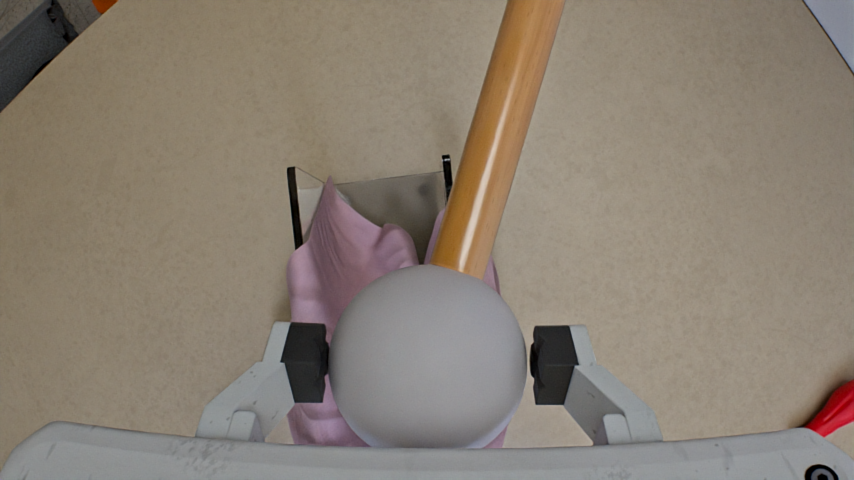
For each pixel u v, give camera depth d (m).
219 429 0.125
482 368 0.143
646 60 0.437
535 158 0.434
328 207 0.400
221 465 0.109
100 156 0.428
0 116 0.426
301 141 0.431
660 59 0.437
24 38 1.126
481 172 0.168
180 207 0.428
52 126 0.427
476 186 0.168
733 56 0.438
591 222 0.434
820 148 0.438
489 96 0.173
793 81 0.439
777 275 0.436
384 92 0.432
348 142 0.431
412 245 0.404
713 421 0.433
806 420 0.434
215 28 0.431
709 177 0.436
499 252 0.432
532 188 0.433
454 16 0.434
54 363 0.424
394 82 0.433
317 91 0.432
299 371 0.148
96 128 0.428
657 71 0.437
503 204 0.172
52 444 0.109
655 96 0.436
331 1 0.433
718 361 0.434
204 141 0.429
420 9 0.434
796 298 0.436
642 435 0.126
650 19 0.437
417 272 0.160
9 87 1.159
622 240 0.434
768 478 0.106
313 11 0.433
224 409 0.130
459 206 0.168
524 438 0.430
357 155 0.431
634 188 0.435
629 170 0.435
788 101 0.438
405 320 0.145
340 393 0.152
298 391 0.153
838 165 0.438
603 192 0.434
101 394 0.424
